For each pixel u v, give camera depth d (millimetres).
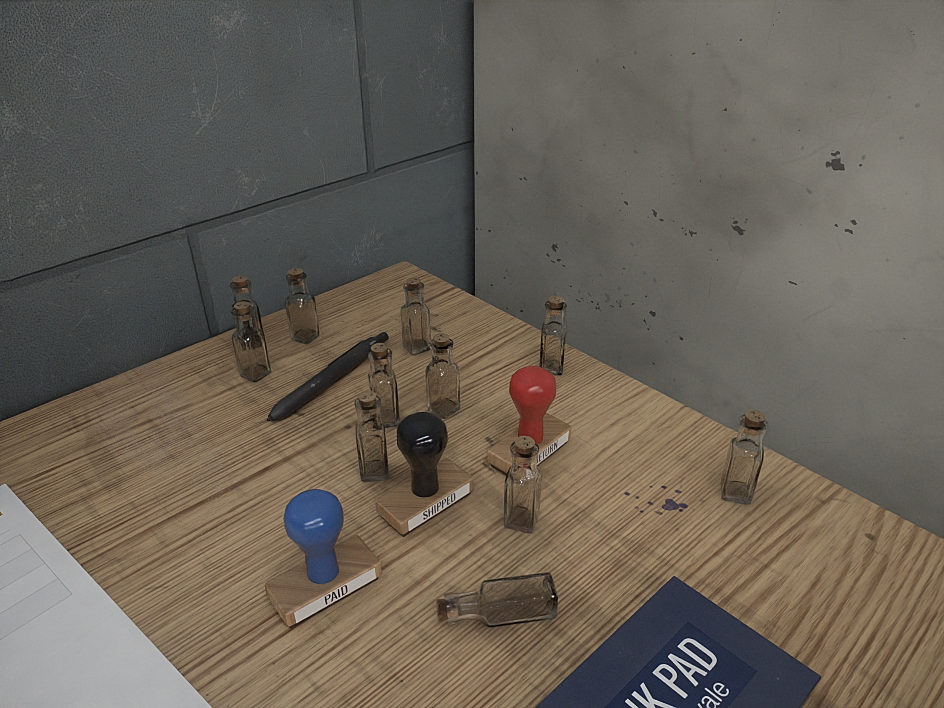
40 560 450
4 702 375
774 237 629
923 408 592
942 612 418
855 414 637
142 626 412
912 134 523
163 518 479
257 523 476
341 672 389
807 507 486
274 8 654
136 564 448
